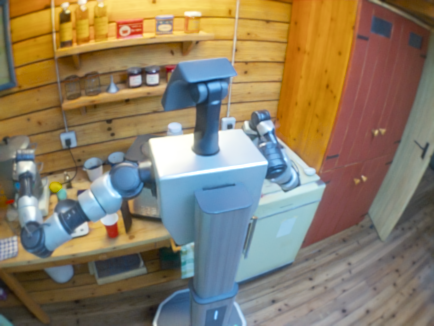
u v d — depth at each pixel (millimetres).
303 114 1659
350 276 1961
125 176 732
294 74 1648
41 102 1279
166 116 1651
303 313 1716
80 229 1201
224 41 1499
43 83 1226
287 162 908
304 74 1559
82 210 701
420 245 2179
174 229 783
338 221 2115
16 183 894
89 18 1137
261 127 1239
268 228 1562
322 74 1415
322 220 1967
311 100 1558
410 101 1604
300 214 1616
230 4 1365
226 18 1419
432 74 1528
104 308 1656
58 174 1546
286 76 1730
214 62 660
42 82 1220
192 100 676
